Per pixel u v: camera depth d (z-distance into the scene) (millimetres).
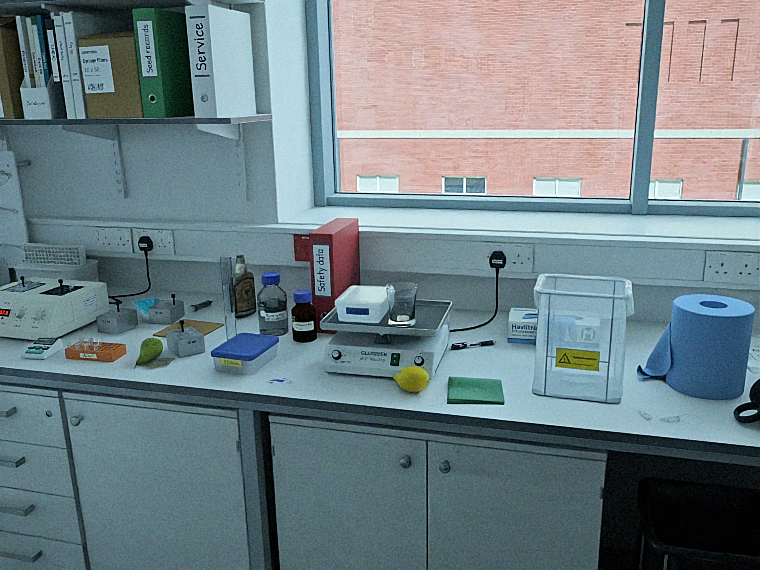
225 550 1867
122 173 2428
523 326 1914
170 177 2394
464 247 2122
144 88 2008
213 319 2186
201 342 1899
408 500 1670
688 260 1958
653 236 2022
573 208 2406
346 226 2068
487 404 1563
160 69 1980
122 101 2039
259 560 1816
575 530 1573
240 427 1717
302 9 2426
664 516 1857
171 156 2371
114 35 1991
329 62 2585
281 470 1746
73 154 2473
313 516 1758
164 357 1879
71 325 2064
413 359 1689
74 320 2077
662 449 1445
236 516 1825
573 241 2028
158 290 2521
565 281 2126
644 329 2024
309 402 1609
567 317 1919
